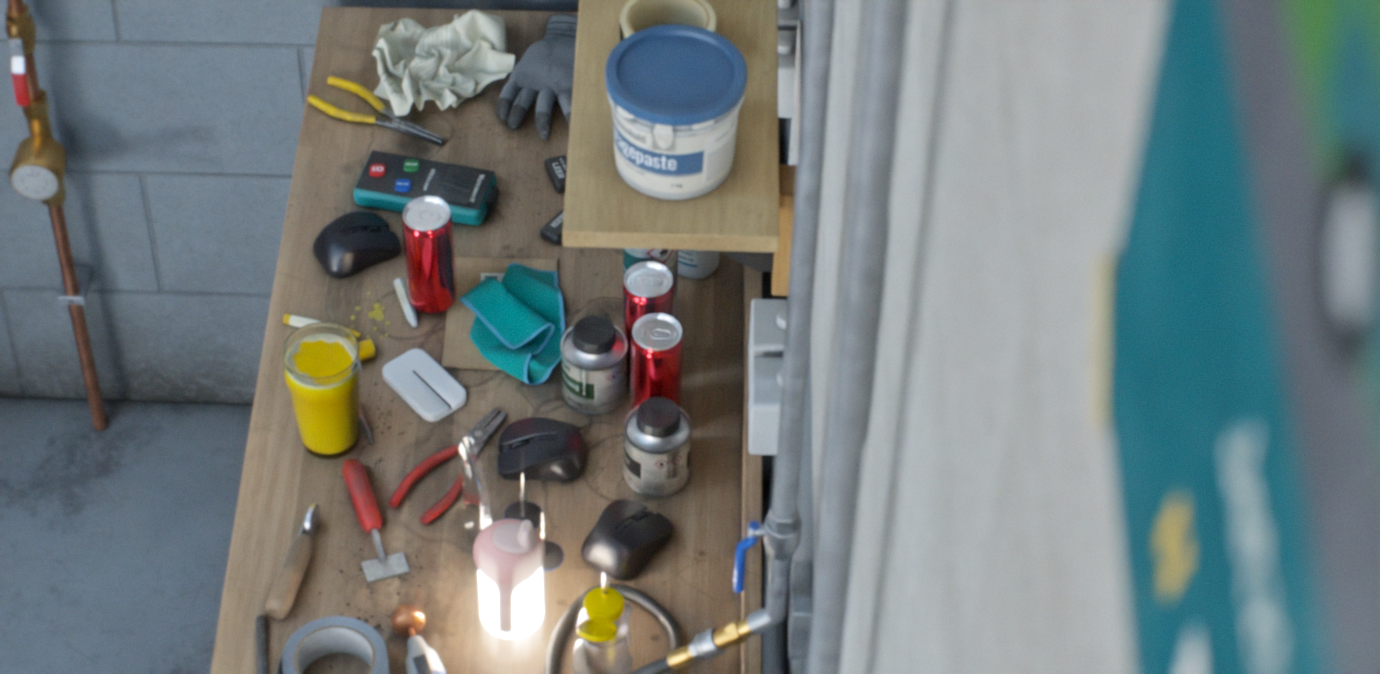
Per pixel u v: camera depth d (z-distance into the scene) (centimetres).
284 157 384.7
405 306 321.3
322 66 351.6
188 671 389.0
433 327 320.6
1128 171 75.8
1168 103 68.6
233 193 390.1
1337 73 50.4
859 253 138.9
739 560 239.5
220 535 406.3
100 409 416.2
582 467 304.9
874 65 129.6
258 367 417.7
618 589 293.2
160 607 396.7
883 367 165.9
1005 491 102.4
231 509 409.7
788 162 327.6
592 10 273.0
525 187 337.0
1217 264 61.7
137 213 393.4
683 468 302.2
